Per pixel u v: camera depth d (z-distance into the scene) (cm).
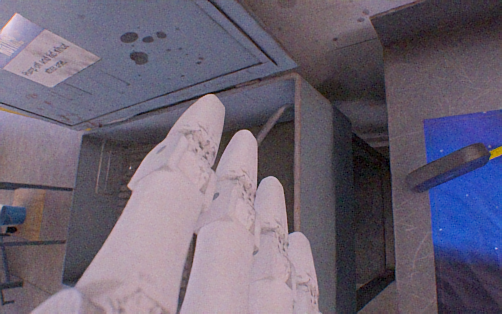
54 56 57.8
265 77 74.2
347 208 70.7
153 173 5.7
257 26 44.6
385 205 127.5
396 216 44.7
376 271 108.5
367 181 116.3
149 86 67.3
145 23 46.1
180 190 5.6
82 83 68.6
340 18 50.5
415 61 46.9
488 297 36.4
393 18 43.0
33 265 345.0
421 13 41.6
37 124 425.2
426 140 43.9
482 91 40.8
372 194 114.3
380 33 46.8
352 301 68.5
